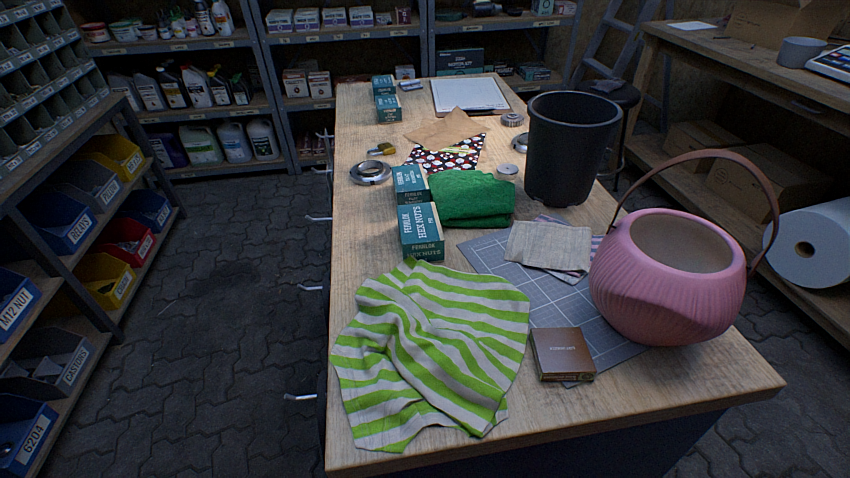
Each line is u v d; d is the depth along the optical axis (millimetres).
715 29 1970
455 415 458
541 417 464
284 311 1771
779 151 1928
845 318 1413
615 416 464
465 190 779
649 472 682
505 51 2841
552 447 532
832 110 1364
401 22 2233
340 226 752
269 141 2547
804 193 1747
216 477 1257
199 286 1901
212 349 1625
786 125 2123
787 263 1547
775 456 1268
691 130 2212
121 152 1975
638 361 518
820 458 1261
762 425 1343
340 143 1017
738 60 1601
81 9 2161
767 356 1544
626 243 471
